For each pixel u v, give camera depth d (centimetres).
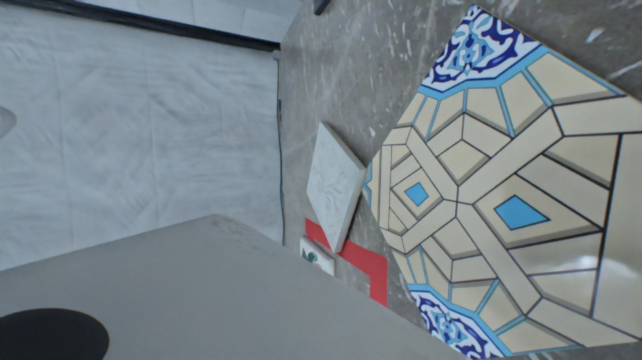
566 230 13.1
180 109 58.2
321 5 37.8
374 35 28.0
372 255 30.8
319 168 40.8
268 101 66.7
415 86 23.0
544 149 13.8
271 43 61.5
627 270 11.3
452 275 19.6
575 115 12.5
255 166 65.2
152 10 128.4
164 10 128.6
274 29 148.3
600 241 12.0
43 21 46.5
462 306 18.9
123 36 51.4
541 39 14.3
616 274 11.6
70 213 50.5
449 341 20.2
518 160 14.9
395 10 24.8
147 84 54.8
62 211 50.0
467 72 17.5
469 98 17.5
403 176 23.9
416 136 22.2
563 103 12.9
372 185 28.7
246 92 63.7
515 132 15.0
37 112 47.4
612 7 11.8
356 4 31.0
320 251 44.2
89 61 50.1
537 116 14.0
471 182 17.7
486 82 16.4
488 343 17.3
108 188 52.5
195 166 59.0
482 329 17.6
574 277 12.9
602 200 11.8
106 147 51.5
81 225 51.0
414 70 23.0
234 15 134.2
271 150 66.6
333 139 35.2
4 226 46.5
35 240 48.0
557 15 13.6
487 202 16.8
